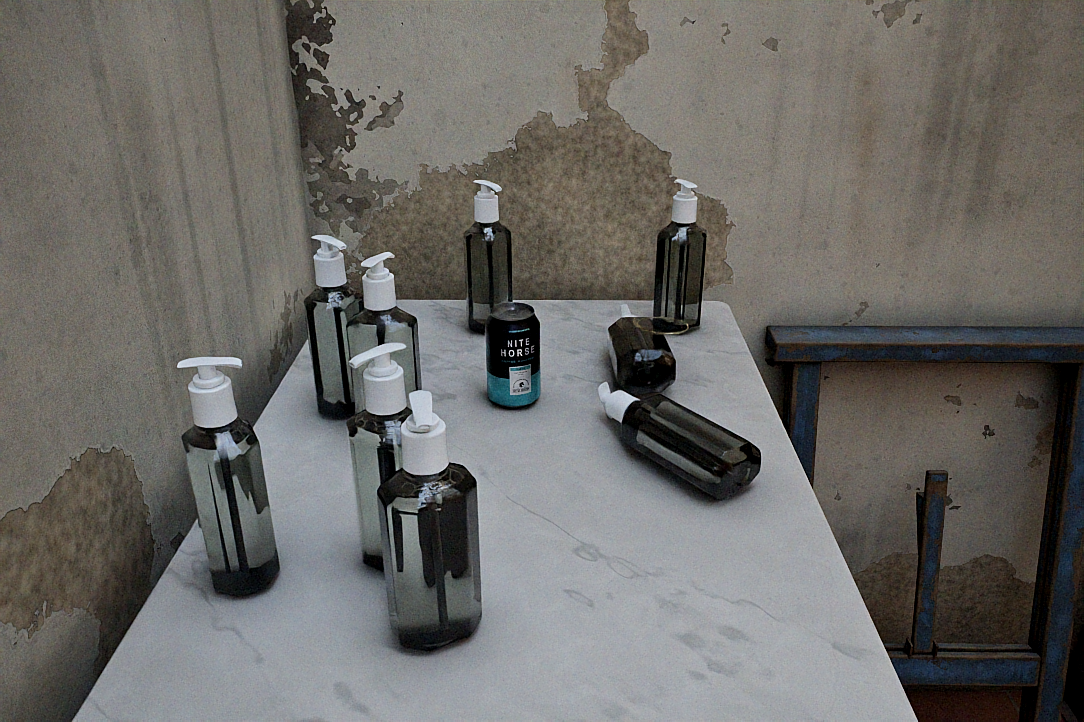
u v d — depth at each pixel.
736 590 0.695
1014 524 1.448
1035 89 1.153
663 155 1.197
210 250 0.892
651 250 1.255
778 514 0.785
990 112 1.166
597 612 0.672
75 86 0.641
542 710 0.588
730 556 0.732
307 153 1.203
